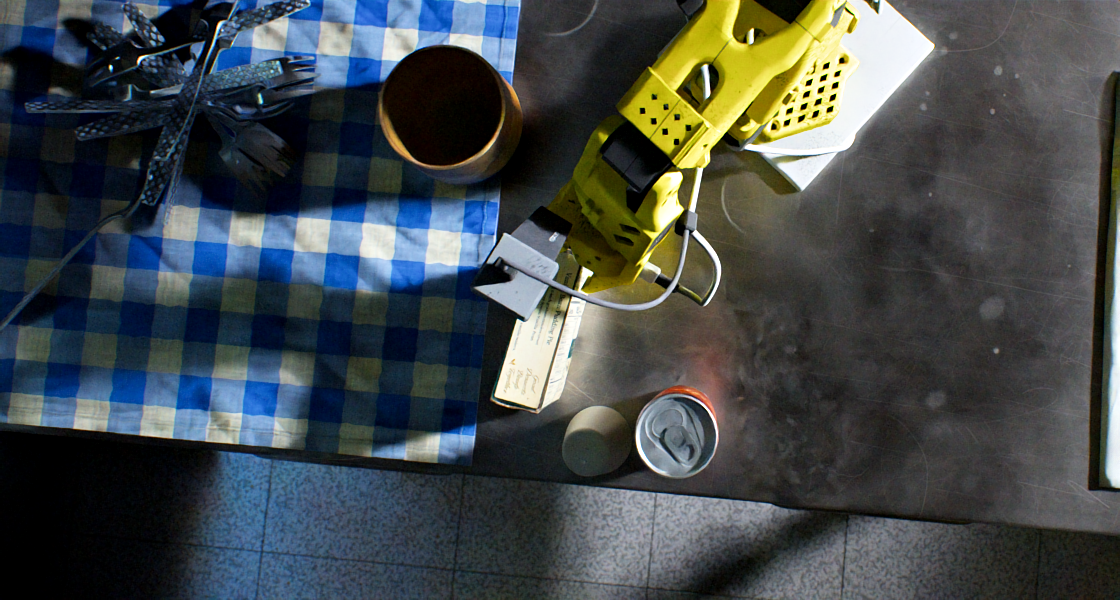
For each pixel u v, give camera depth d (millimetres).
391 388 775
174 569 1624
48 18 791
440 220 782
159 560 1625
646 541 1627
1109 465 765
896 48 780
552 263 571
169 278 779
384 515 1629
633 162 565
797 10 587
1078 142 786
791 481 771
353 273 779
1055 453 773
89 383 775
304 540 1627
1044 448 773
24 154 785
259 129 761
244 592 1622
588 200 601
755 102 644
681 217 615
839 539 1627
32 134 786
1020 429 774
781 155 775
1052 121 787
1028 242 782
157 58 767
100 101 712
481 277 564
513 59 789
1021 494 771
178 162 768
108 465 1634
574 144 786
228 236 780
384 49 790
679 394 655
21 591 1584
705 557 1625
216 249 780
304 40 790
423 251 781
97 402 774
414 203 783
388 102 717
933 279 780
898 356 777
